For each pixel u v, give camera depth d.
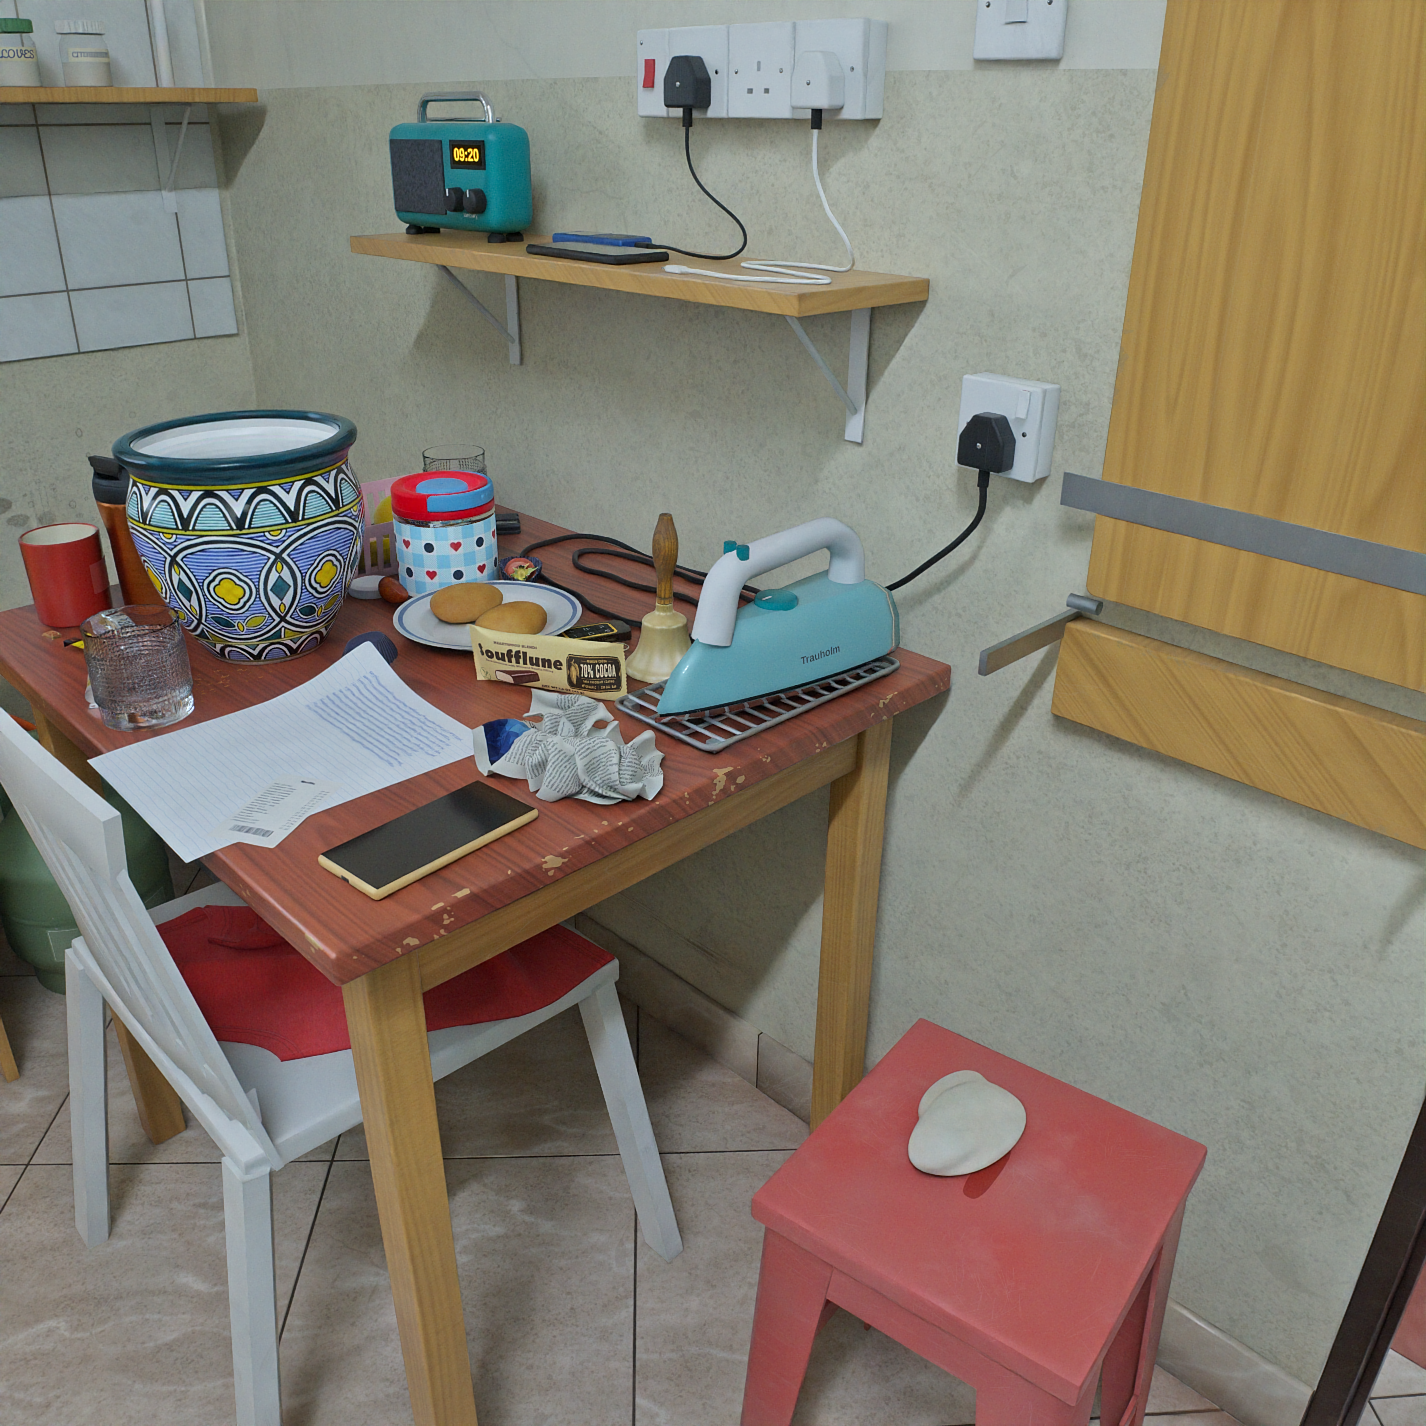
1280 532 0.950
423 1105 0.967
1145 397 0.998
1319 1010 1.098
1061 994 1.310
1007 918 1.332
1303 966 1.097
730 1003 1.752
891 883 1.444
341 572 1.210
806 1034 1.648
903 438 1.238
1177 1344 1.323
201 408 2.187
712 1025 1.780
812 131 1.202
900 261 1.177
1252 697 1.024
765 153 1.252
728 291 1.091
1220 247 0.918
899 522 1.274
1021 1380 0.895
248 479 1.106
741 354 1.360
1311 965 1.091
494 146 1.369
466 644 1.244
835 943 1.387
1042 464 1.115
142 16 1.905
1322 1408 1.223
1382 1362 1.209
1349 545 0.916
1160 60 0.906
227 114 2.018
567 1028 1.863
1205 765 1.075
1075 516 1.126
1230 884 1.125
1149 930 1.205
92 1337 1.364
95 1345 1.355
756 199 1.279
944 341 1.169
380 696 1.160
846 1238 0.970
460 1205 1.552
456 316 1.723
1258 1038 1.152
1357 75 0.817
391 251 1.453
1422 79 0.790
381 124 1.714
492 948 0.981
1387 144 0.817
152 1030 1.133
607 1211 1.548
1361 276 0.855
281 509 1.129
